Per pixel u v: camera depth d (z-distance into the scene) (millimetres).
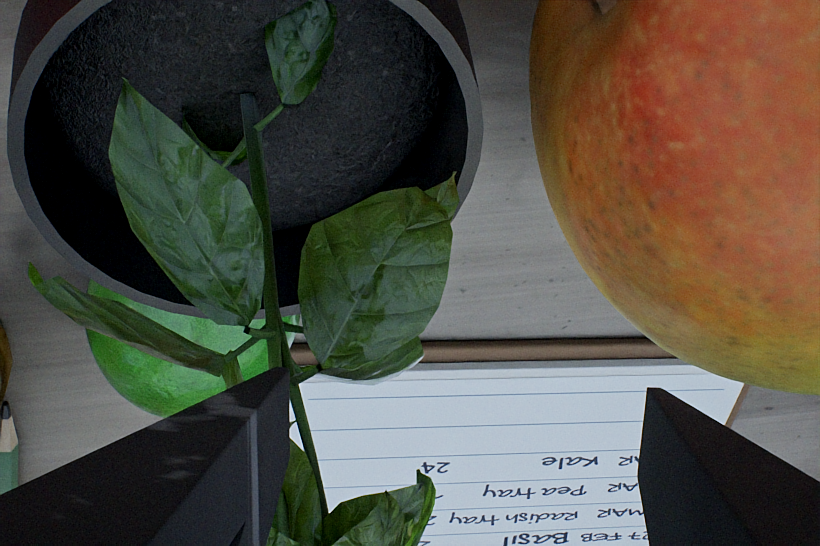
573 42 273
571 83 271
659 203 254
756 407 489
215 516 118
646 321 288
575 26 273
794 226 243
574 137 271
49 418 438
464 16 344
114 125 206
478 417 456
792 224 243
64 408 436
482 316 431
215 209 208
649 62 248
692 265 258
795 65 232
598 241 276
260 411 132
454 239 404
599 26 267
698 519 121
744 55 235
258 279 212
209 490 116
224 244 211
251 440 129
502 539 515
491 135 376
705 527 119
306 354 427
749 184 242
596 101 263
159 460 116
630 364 449
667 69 245
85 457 115
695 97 241
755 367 284
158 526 103
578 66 270
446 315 429
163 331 227
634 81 252
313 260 222
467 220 399
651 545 139
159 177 207
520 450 474
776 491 116
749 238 247
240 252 211
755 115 236
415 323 221
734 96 237
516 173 388
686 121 244
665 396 139
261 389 136
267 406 134
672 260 261
